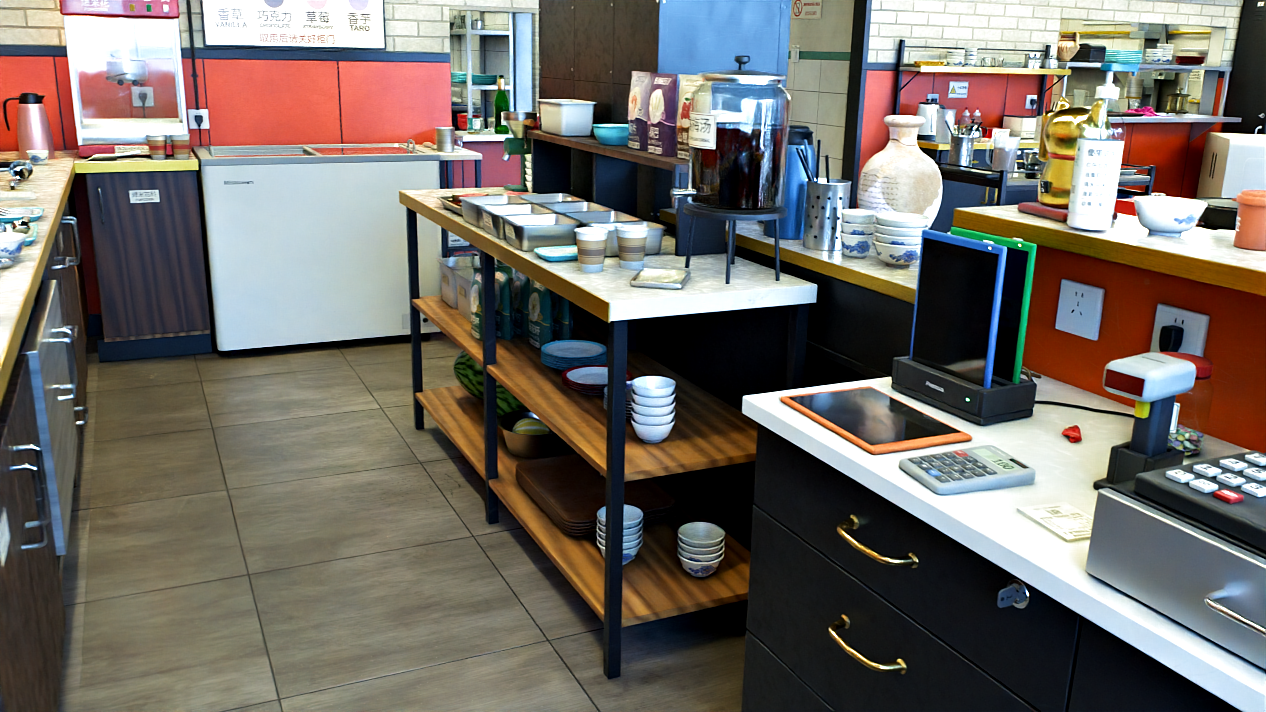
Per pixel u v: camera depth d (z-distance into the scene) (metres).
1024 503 1.300
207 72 4.841
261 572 2.763
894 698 1.452
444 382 4.366
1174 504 1.034
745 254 2.581
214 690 2.252
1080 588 1.095
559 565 2.551
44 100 4.596
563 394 2.702
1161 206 1.520
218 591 2.660
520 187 3.659
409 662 2.374
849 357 2.238
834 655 1.575
